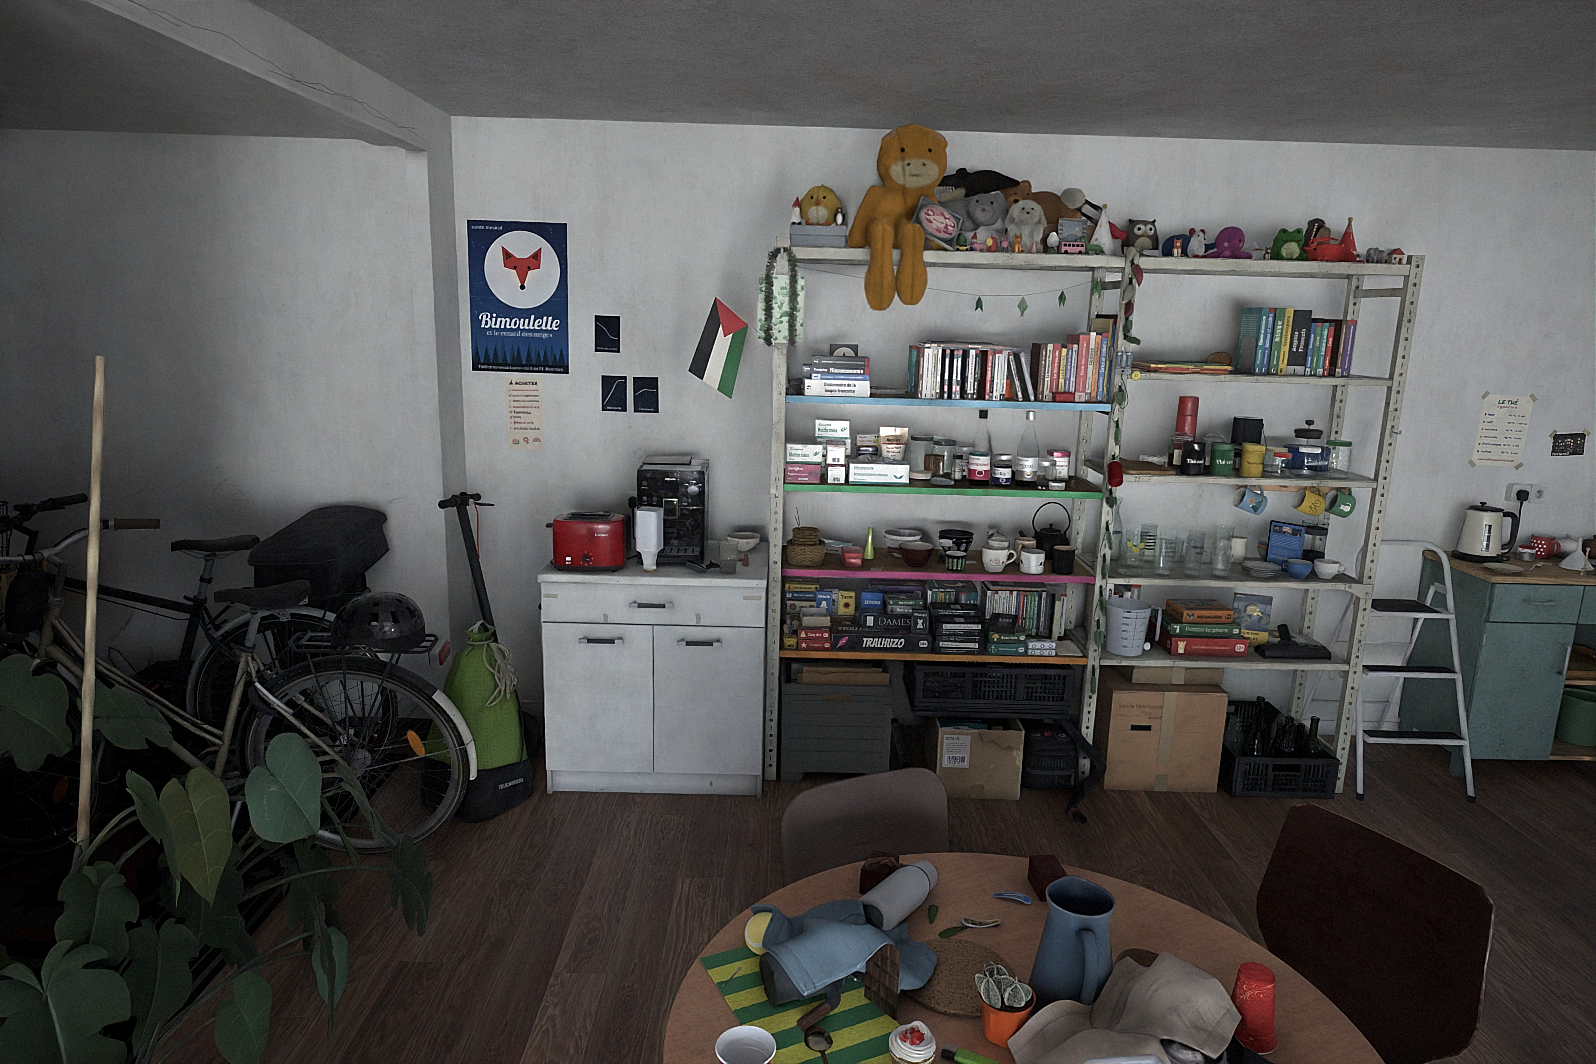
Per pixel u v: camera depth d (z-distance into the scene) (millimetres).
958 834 3559
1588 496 4303
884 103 3489
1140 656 3864
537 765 4000
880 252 3418
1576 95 3086
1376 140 3915
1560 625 3959
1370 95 3163
